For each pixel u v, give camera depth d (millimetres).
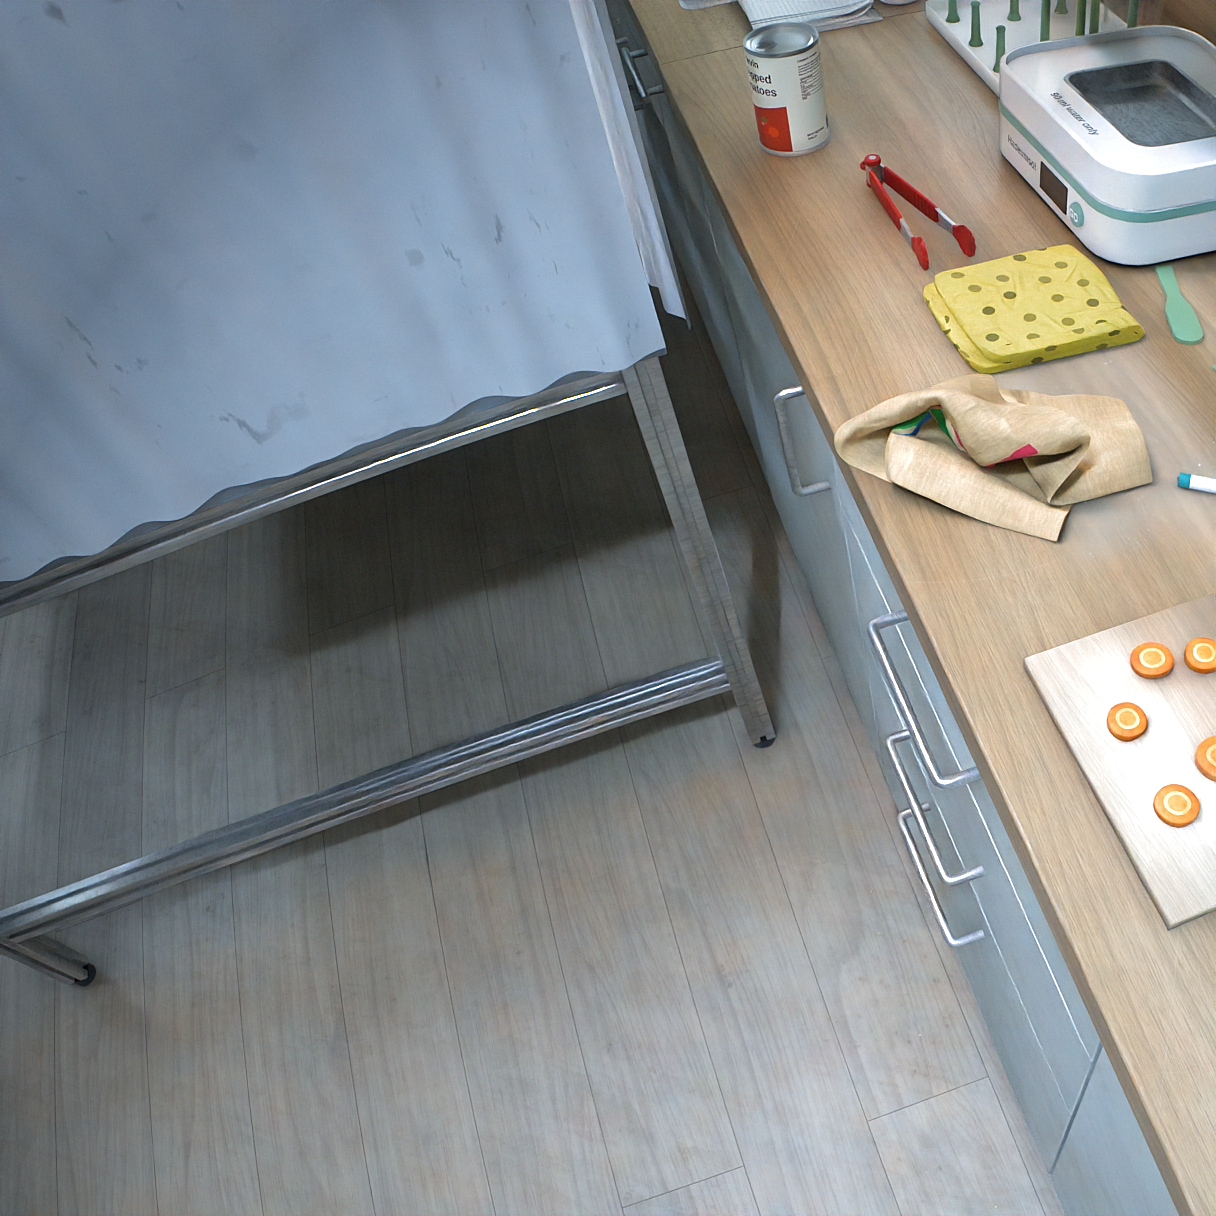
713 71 1084
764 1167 1435
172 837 1673
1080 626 711
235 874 1640
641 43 1410
